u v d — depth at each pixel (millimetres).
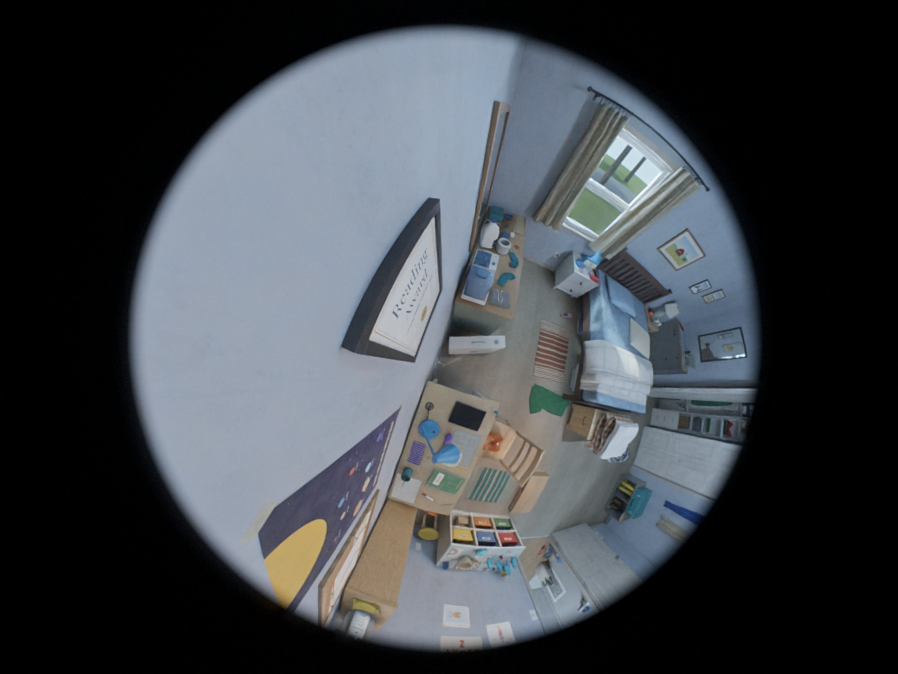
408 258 188
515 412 1742
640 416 1585
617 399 1183
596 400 1205
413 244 174
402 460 975
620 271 1365
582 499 1313
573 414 1627
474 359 1891
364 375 204
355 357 170
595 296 1604
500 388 1813
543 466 1545
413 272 223
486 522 1223
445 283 614
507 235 1254
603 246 1170
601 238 1149
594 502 1256
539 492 1357
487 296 1094
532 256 2109
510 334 1957
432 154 131
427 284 320
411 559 758
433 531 1105
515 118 505
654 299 1261
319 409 119
